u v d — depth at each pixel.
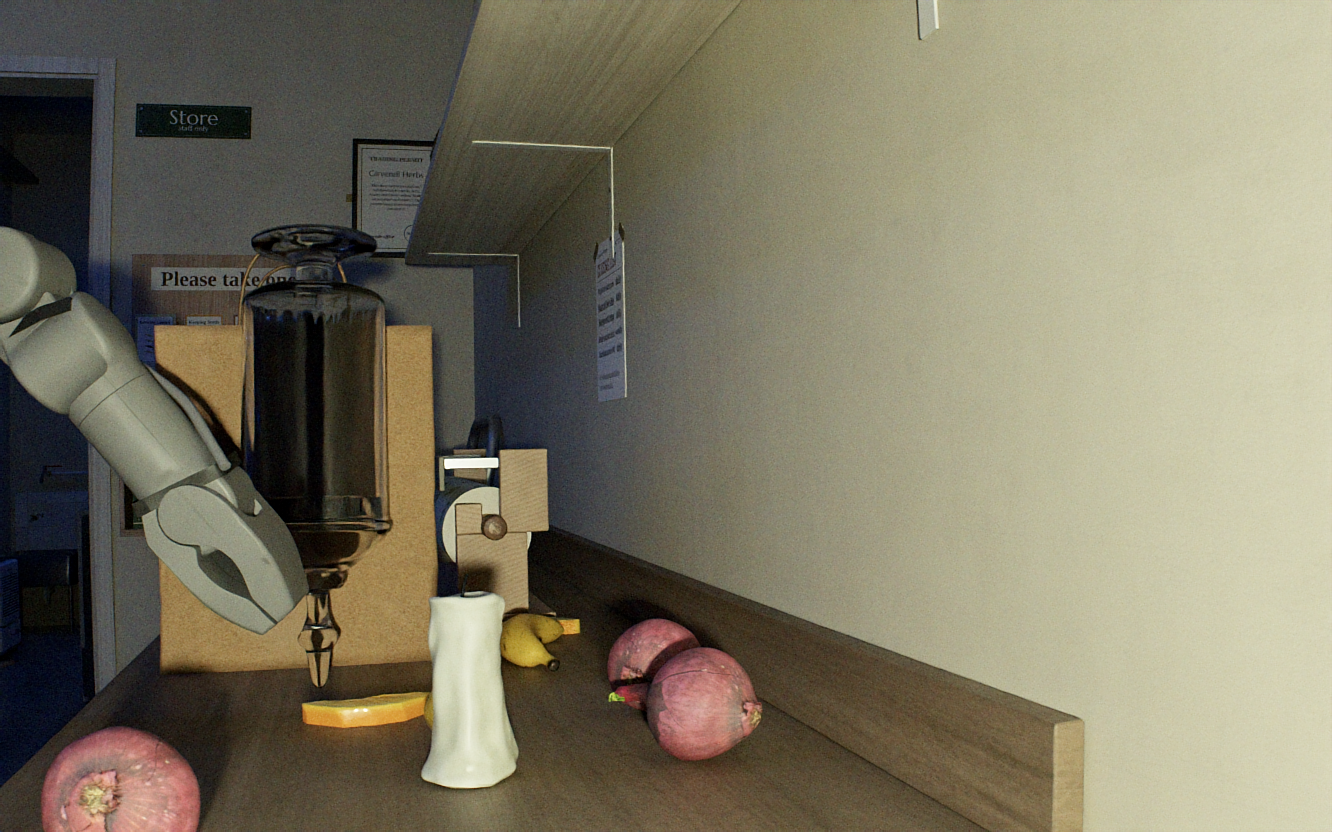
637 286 1.236
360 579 0.978
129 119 2.637
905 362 0.640
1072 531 0.487
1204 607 0.405
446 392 2.856
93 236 2.596
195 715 0.779
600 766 0.655
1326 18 0.341
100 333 0.708
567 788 0.612
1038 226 0.508
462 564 1.168
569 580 1.546
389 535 0.986
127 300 2.627
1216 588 0.399
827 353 0.746
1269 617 0.373
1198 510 0.409
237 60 2.719
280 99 2.750
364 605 0.978
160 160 2.658
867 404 0.689
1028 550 0.521
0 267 0.695
